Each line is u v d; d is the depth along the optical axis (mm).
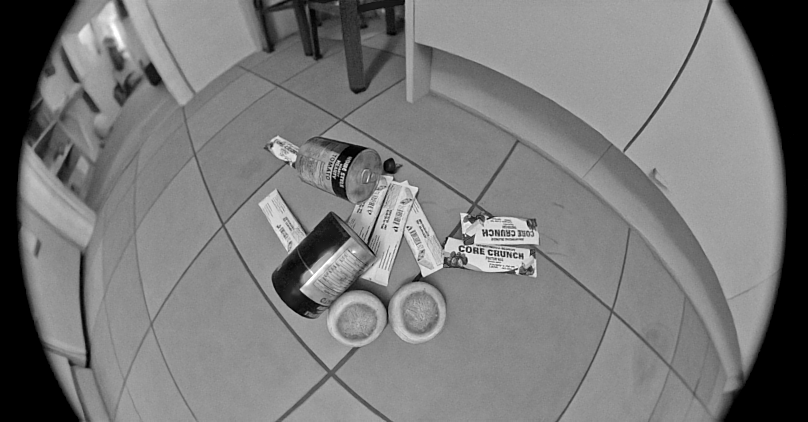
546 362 227
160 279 280
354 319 241
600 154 295
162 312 247
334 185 289
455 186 368
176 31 389
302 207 356
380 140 421
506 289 285
